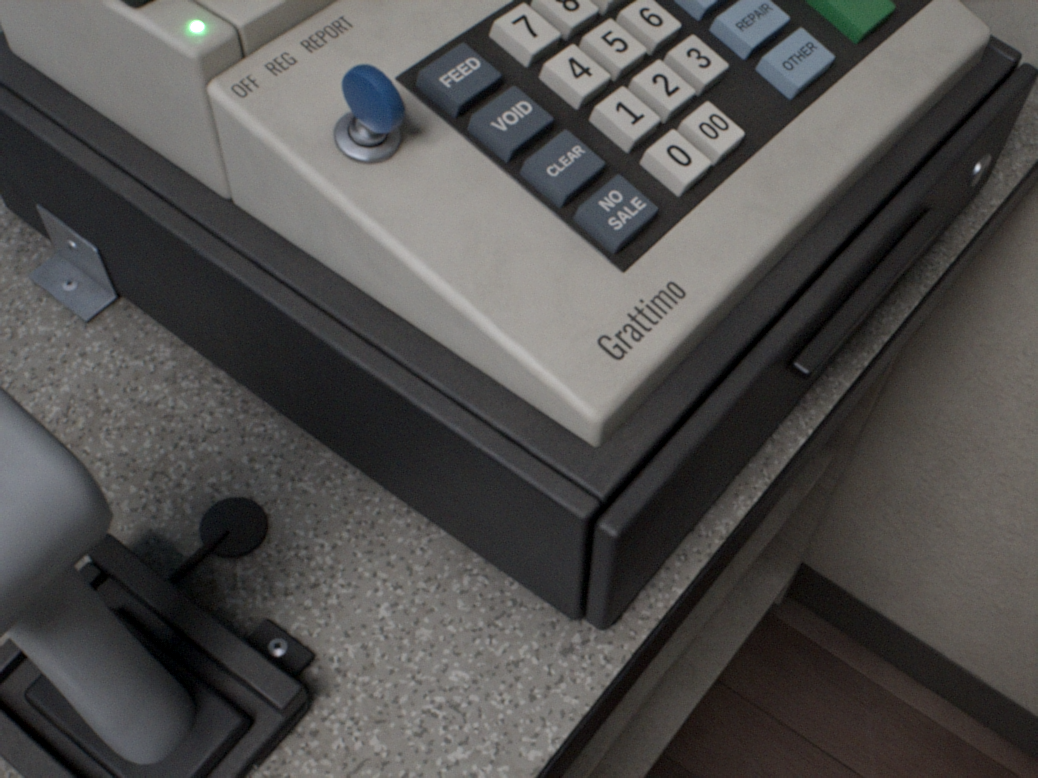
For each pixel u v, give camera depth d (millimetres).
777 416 582
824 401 625
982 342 1052
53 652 347
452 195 436
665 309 464
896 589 1443
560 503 439
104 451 502
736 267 487
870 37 572
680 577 553
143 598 452
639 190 476
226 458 518
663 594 546
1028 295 982
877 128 553
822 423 618
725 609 1452
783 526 1425
